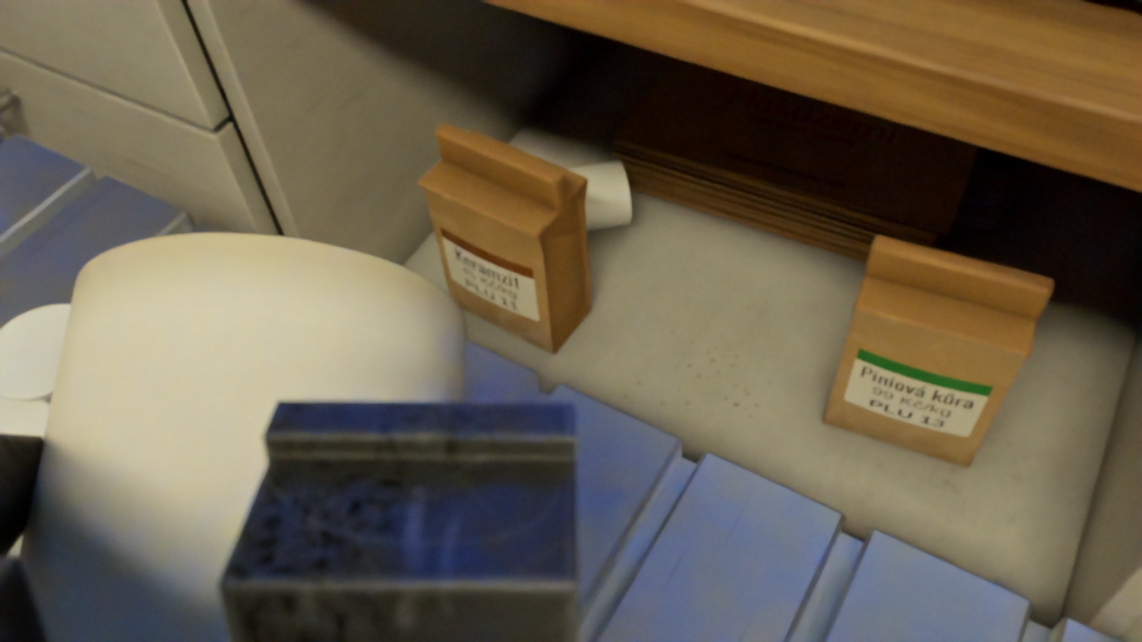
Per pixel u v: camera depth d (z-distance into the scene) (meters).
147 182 0.759
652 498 0.329
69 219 0.417
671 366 0.802
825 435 0.755
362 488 0.076
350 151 0.757
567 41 1.016
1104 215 0.880
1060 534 0.696
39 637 0.067
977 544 0.695
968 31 0.357
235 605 0.068
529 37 0.942
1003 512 0.709
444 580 0.068
